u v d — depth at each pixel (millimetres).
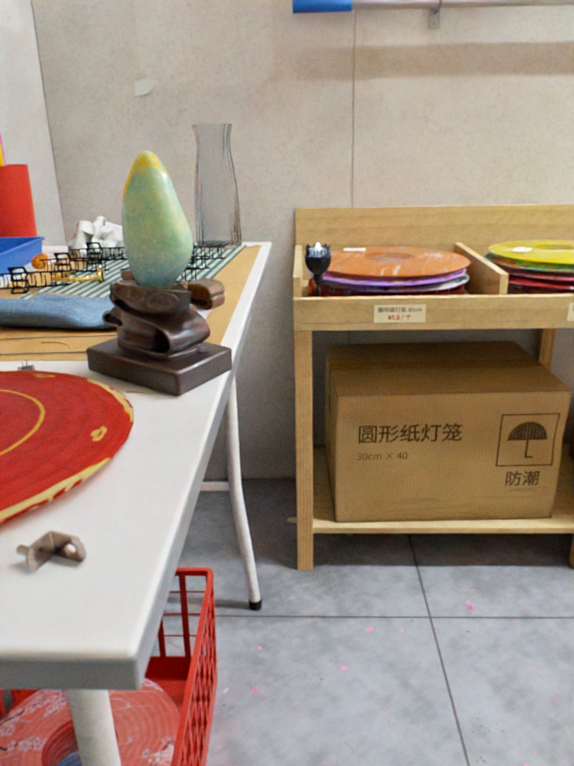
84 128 1488
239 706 1090
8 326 639
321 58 1415
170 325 469
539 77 1414
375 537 1547
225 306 706
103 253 1009
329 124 1467
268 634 1250
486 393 1292
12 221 1058
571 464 1637
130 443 388
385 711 1074
